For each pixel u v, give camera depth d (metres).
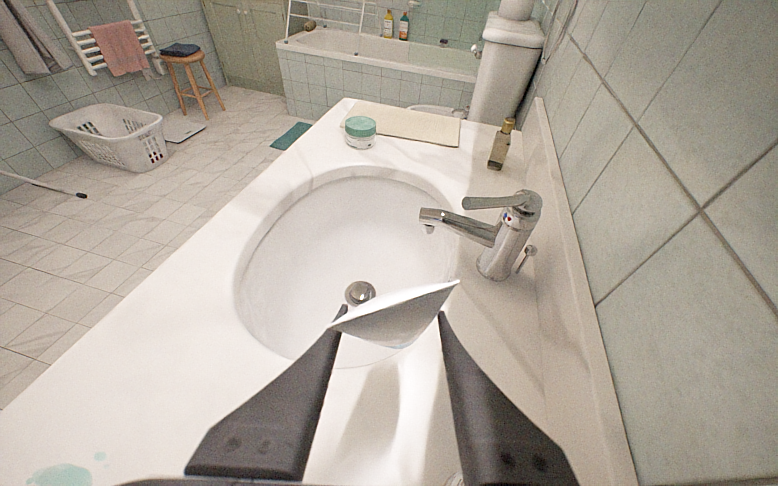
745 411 0.154
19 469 0.247
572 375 0.279
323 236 0.671
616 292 0.278
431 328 0.369
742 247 0.176
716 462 0.161
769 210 0.166
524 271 0.446
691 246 0.210
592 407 0.240
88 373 0.301
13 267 1.320
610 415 0.232
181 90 2.495
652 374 0.216
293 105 2.507
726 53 0.221
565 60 0.623
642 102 0.312
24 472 0.246
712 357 0.177
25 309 1.192
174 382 0.302
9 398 0.979
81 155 1.934
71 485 0.242
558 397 0.294
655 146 0.275
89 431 0.268
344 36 2.603
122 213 1.606
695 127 0.233
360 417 0.294
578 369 0.272
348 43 2.635
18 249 1.391
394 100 2.254
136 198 1.697
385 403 0.305
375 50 2.626
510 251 0.384
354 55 2.116
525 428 0.101
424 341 0.355
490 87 0.934
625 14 0.402
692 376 0.186
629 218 0.286
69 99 1.808
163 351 0.322
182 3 2.328
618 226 0.300
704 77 0.237
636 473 0.209
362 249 0.683
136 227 1.544
